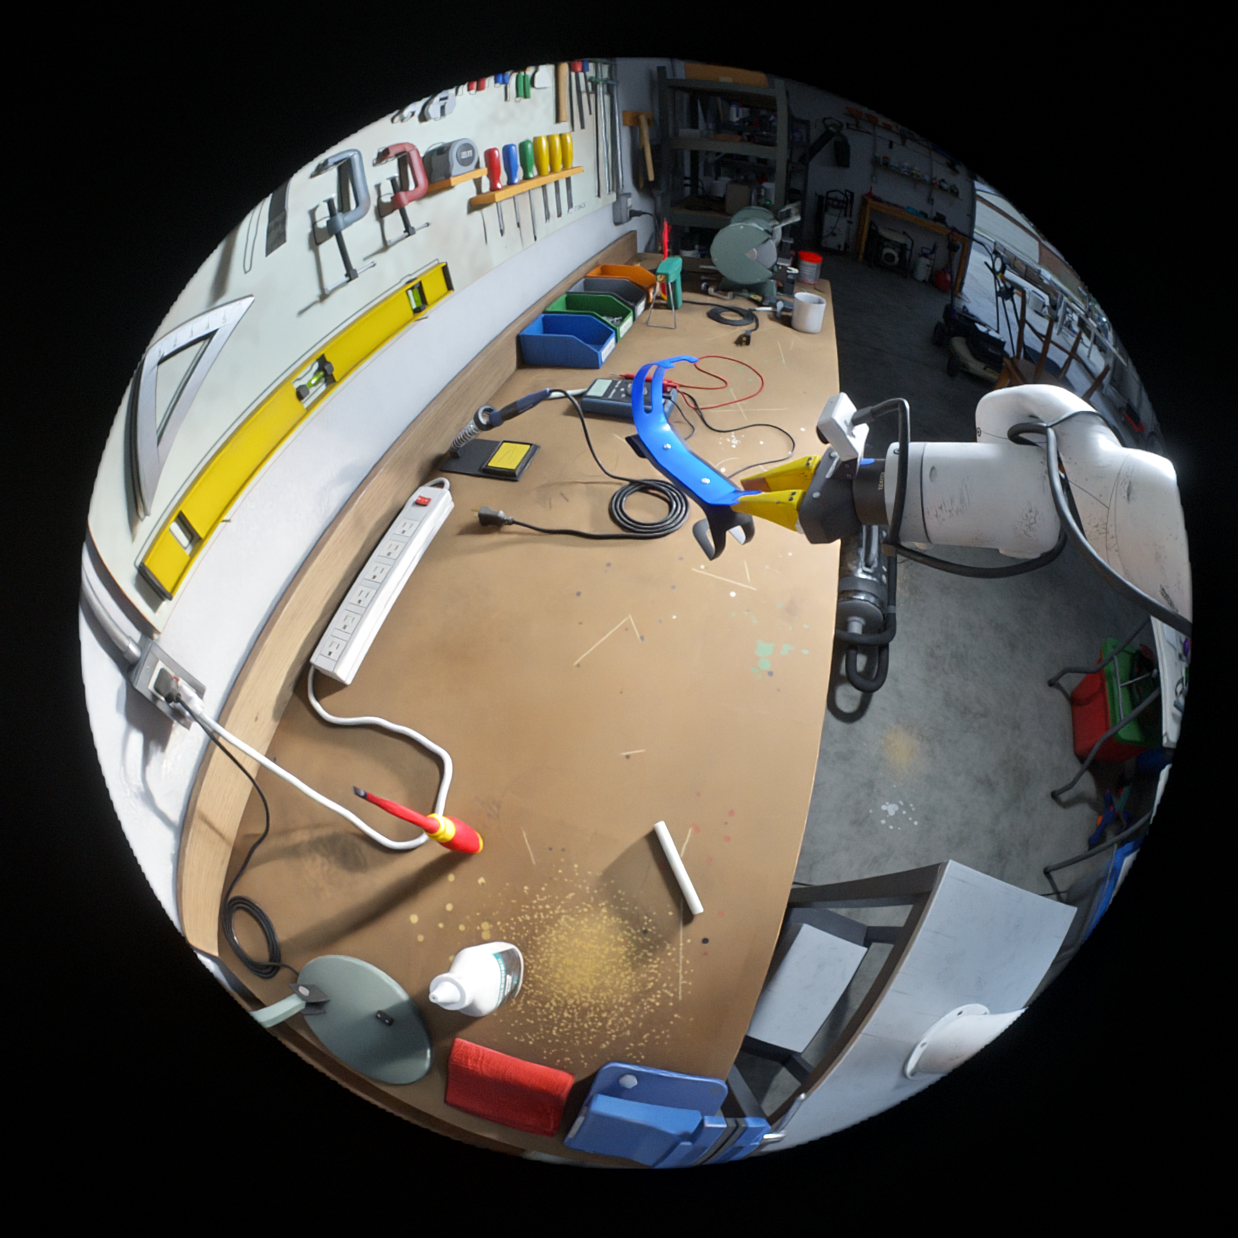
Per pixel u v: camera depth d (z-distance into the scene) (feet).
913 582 5.607
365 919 1.320
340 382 1.613
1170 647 2.236
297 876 1.375
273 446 1.412
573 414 2.693
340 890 1.369
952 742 4.490
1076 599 5.401
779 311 3.427
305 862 1.411
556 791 1.604
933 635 5.198
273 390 1.335
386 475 2.133
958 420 7.616
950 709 4.694
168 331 0.660
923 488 0.949
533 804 1.579
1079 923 2.459
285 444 1.511
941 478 0.915
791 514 1.237
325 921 1.292
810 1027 2.524
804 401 2.757
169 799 1.119
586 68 1.626
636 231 4.232
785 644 1.878
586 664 1.859
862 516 1.133
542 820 1.550
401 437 2.212
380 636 1.942
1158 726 3.085
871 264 12.683
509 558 2.138
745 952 1.289
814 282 3.971
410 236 1.531
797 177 11.901
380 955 1.250
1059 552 0.810
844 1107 0.836
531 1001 1.205
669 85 2.871
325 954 1.215
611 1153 0.668
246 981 1.013
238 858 1.370
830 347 3.190
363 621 1.852
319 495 1.853
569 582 2.060
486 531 2.229
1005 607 5.370
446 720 1.743
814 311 3.121
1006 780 4.176
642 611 1.976
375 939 1.282
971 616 5.317
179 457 1.009
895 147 8.557
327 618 1.957
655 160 3.606
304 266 1.189
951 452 0.912
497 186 1.884
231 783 1.425
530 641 1.916
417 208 1.588
